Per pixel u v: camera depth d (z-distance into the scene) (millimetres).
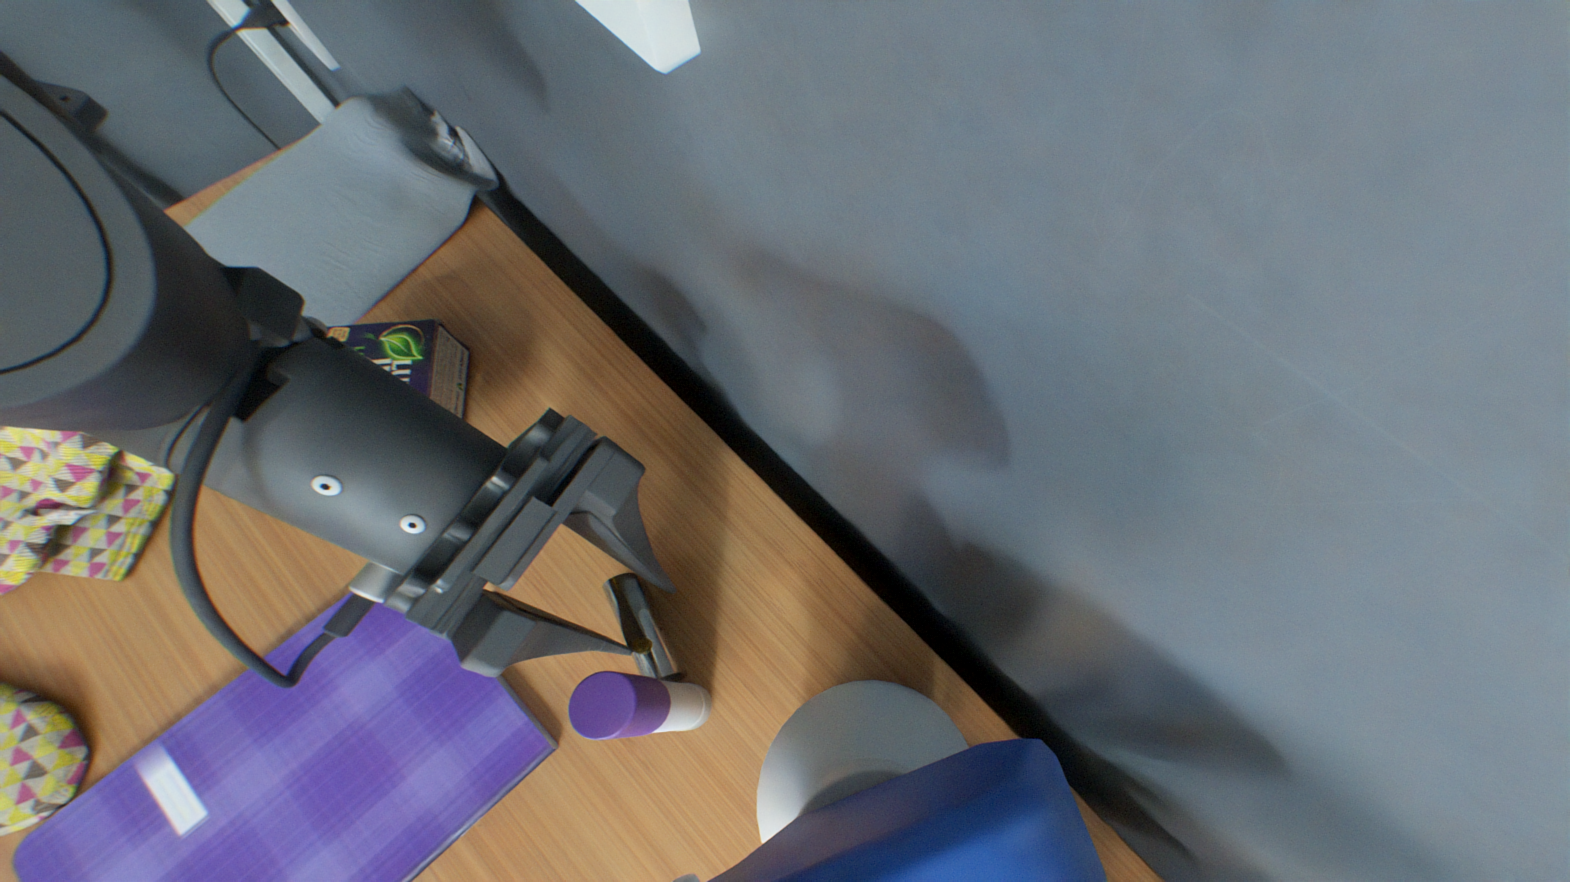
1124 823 346
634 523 222
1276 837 182
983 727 283
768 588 298
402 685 270
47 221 80
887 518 258
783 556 304
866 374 165
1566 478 58
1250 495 90
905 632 295
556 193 289
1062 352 99
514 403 323
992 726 283
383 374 162
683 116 139
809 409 230
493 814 262
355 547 162
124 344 86
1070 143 71
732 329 231
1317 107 52
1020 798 55
